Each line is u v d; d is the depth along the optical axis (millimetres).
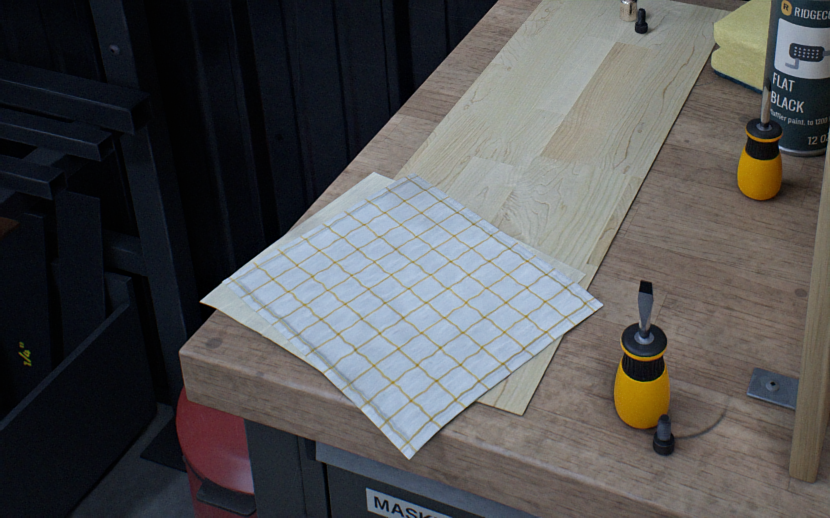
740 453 700
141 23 1508
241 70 1505
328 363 756
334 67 1468
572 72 1063
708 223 880
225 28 1479
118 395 1738
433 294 808
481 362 755
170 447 1816
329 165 1551
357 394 735
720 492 677
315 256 844
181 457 1800
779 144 957
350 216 882
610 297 811
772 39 928
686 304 806
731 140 974
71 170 1448
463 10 1352
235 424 1340
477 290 812
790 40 910
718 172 935
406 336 775
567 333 782
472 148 960
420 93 1035
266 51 1498
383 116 1475
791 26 904
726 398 735
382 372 748
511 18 1154
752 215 889
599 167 938
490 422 719
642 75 1059
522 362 756
